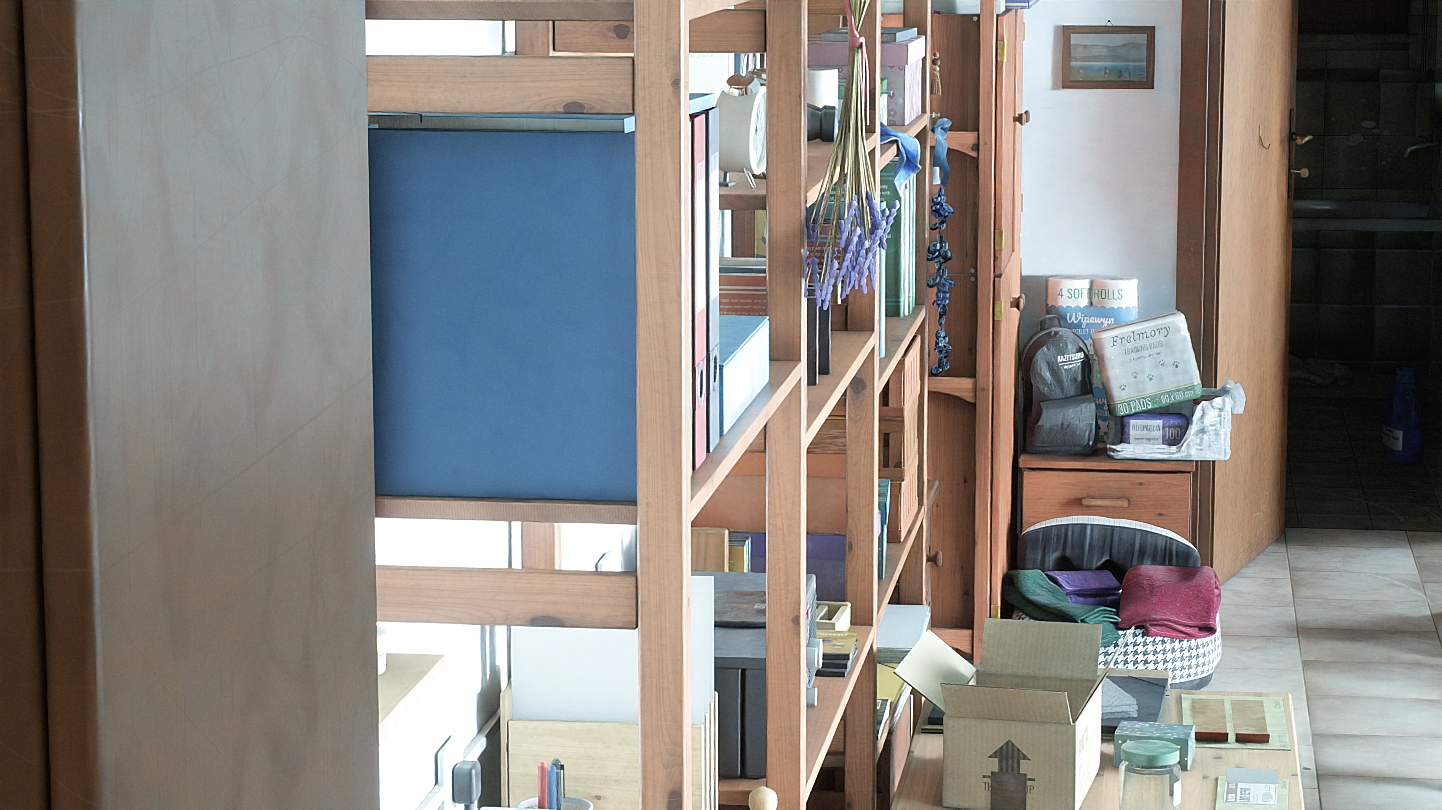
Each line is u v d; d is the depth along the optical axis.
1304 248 11.970
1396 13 12.554
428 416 2.890
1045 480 7.855
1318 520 9.388
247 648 0.447
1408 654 7.817
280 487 0.461
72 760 0.388
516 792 3.610
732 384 3.247
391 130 2.855
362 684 0.510
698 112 3.058
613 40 3.654
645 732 2.858
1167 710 4.950
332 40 0.484
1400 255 11.924
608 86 2.780
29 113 0.376
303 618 0.475
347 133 0.494
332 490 0.489
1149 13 8.074
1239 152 8.408
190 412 0.419
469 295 2.868
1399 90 12.516
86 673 0.386
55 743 0.388
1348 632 8.039
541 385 2.872
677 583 2.833
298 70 0.466
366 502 0.510
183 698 0.418
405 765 3.284
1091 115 8.133
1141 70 8.090
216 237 0.428
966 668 4.668
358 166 0.501
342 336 0.493
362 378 0.506
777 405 3.464
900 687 5.054
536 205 2.847
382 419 2.897
